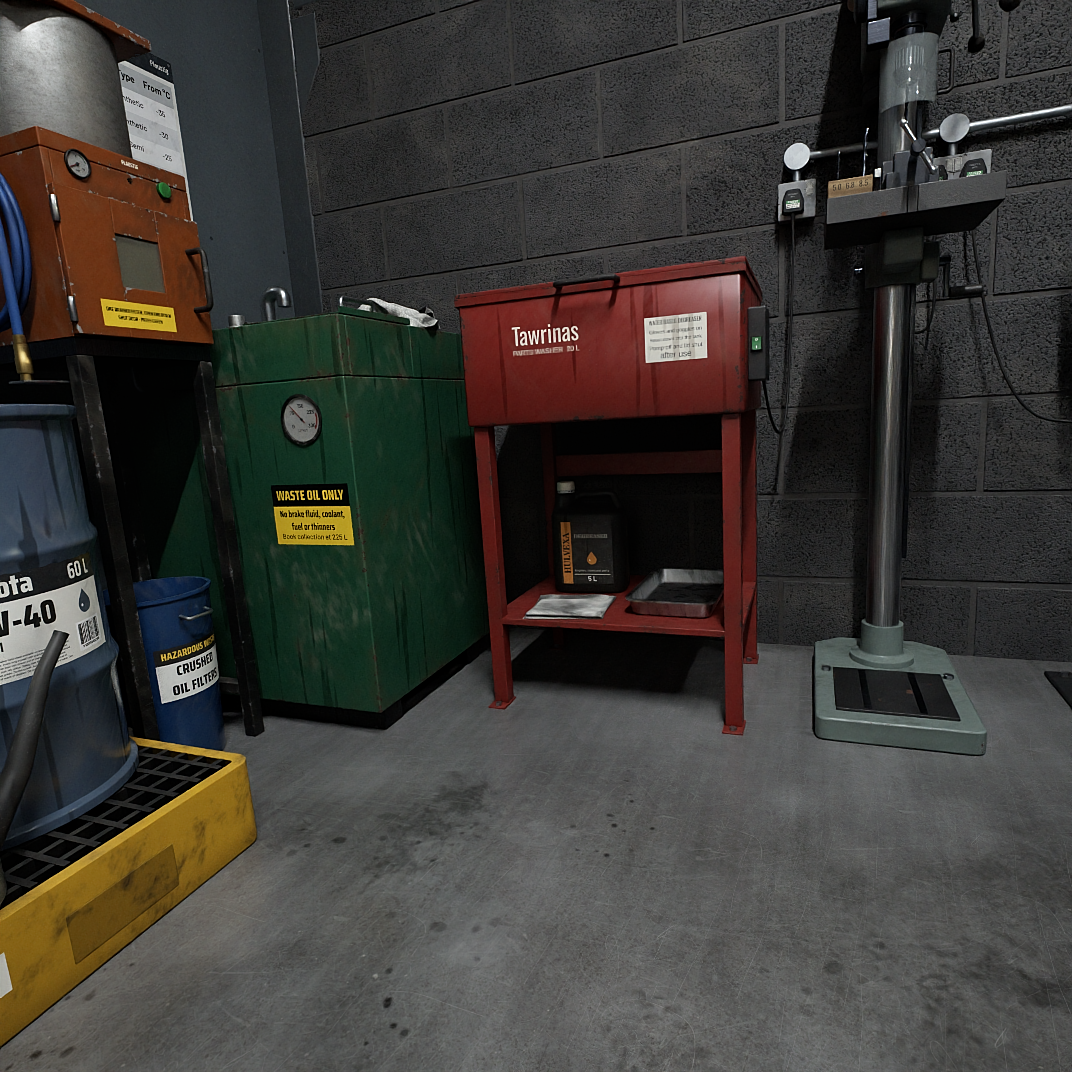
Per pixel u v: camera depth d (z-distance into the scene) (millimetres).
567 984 839
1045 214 1542
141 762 1158
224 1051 778
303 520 1477
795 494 1850
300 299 2282
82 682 1008
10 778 876
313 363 1392
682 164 1794
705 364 1331
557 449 2064
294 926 965
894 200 1220
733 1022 774
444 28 1944
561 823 1166
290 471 1465
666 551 2003
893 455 1539
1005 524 1686
